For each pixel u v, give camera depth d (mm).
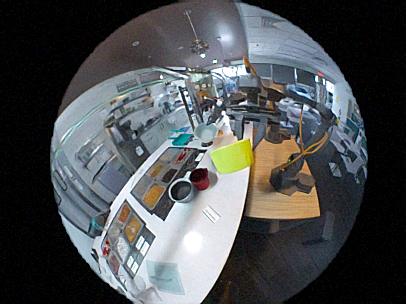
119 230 305
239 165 184
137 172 709
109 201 1470
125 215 400
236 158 182
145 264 180
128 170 2011
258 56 2448
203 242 267
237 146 178
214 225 312
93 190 1051
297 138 1660
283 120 2611
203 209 373
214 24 496
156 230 321
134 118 2070
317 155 1188
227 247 237
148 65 1606
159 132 2395
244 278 414
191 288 115
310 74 1550
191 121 835
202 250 243
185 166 608
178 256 229
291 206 318
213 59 2941
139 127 2004
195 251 243
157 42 717
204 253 233
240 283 371
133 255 202
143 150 1977
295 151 554
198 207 384
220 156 192
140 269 150
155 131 2266
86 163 905
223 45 1560
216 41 1281
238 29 622
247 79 124
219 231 290
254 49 1735
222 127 924
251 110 212
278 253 512
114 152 1678
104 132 1319
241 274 468
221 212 346
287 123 2292
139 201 462
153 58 1344
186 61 2534
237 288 302
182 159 737
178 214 374
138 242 264
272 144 681
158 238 291
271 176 473
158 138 2397
